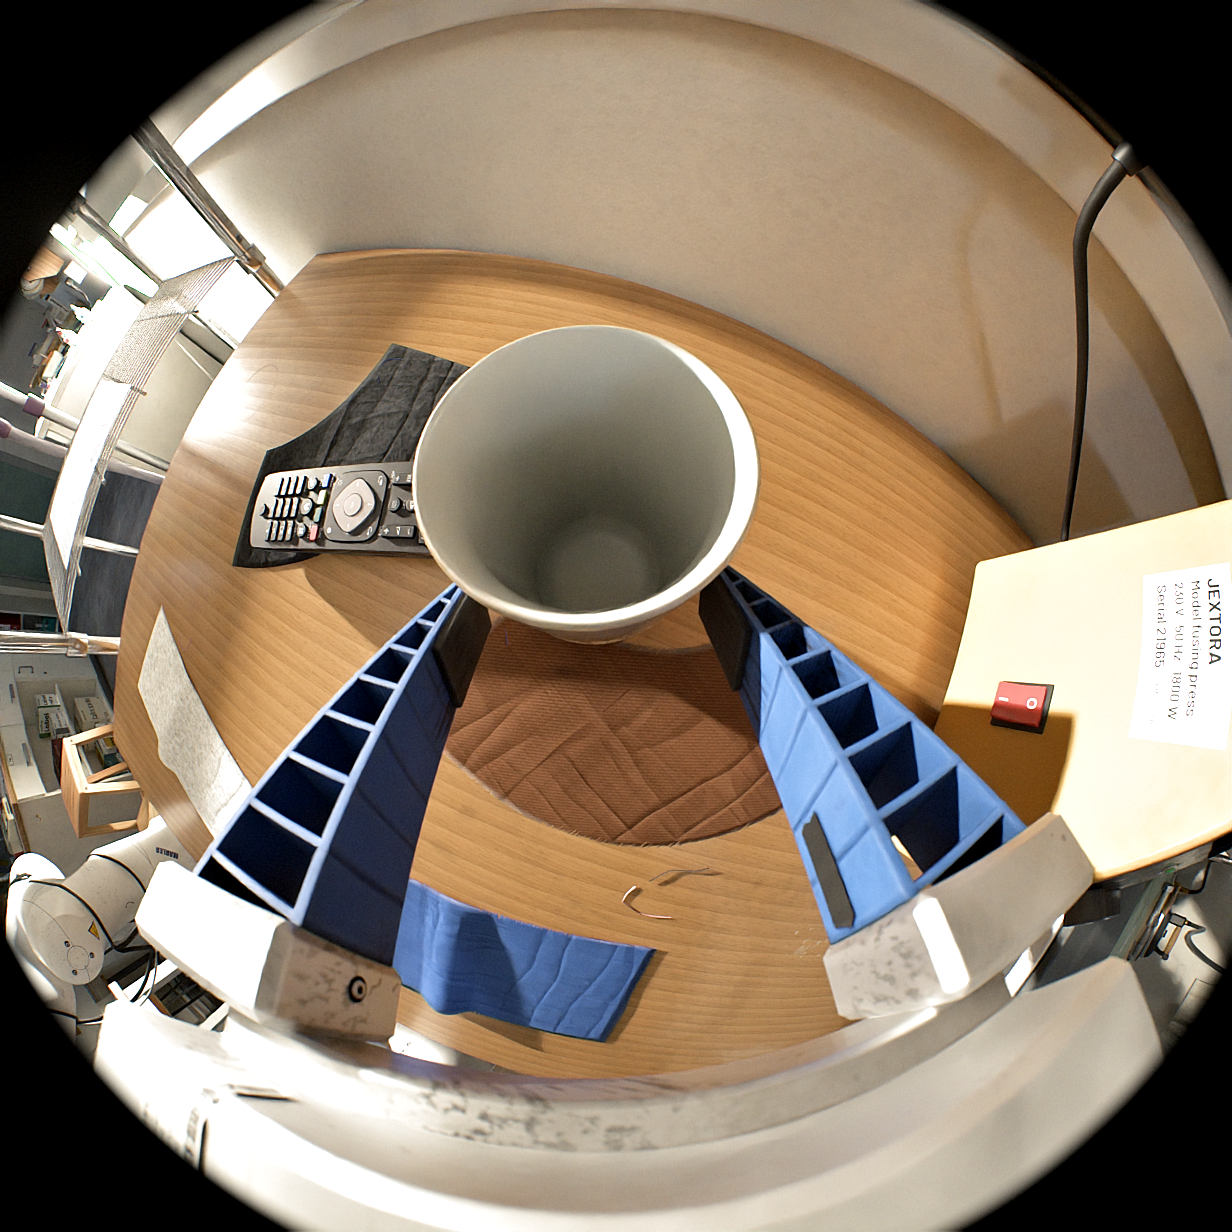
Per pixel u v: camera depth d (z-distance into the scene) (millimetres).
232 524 188
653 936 188
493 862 187
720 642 84
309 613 189
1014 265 66
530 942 183
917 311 136
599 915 187
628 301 210
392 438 196
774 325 210
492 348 203
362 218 170
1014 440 164
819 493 207
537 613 64
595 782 191
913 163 54
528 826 189
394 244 209
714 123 78
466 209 169
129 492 909
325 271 204
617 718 193
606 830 189
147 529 181
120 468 294
